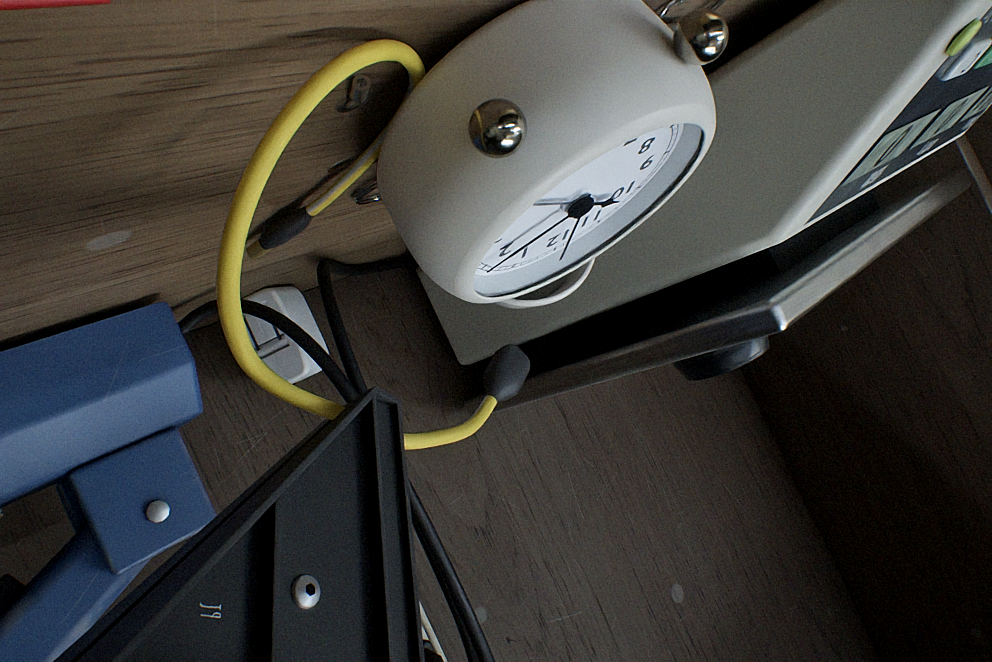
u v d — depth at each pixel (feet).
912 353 1.718
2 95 0.344
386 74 0.531
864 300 1.760
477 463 1.467
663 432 1.816
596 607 1.532
